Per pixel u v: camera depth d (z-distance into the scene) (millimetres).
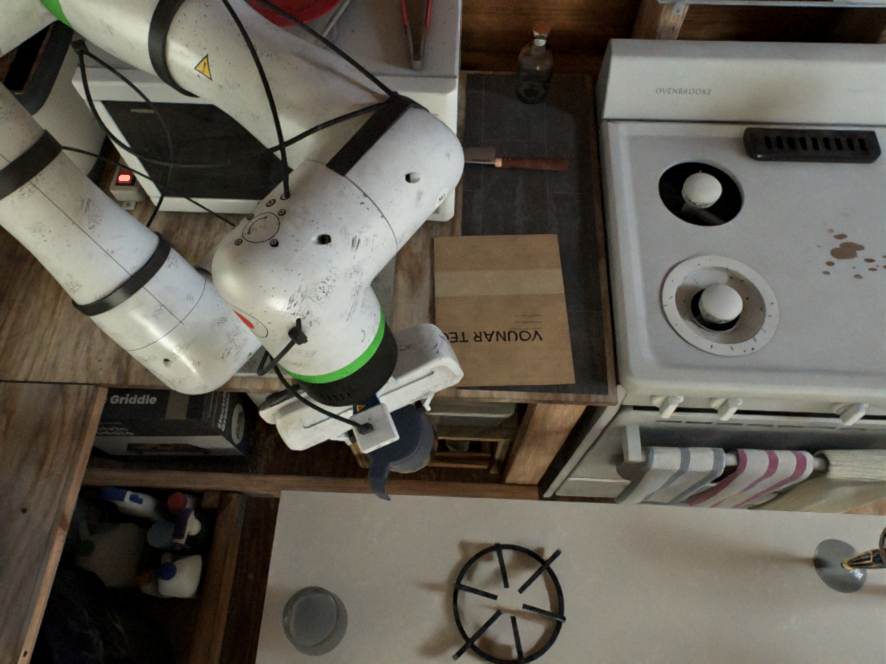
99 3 544
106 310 690
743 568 1039
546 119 1226
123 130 941
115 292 679
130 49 562
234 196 1074
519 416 1893
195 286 745
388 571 1038
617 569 1039
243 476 1646
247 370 991
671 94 1168
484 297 1053
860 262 1071
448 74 859
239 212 1109
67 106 1058
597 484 1580
